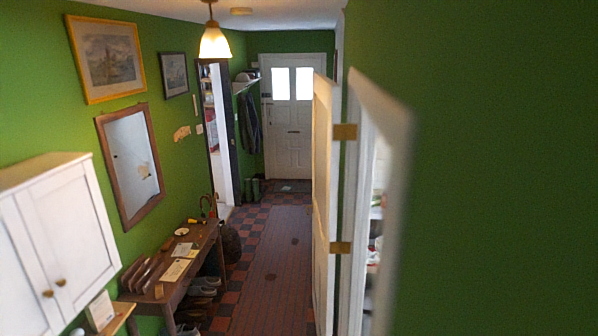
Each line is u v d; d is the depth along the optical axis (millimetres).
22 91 1264
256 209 4476
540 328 149
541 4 153
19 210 1056
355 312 1745
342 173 1942
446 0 276
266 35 4609
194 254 2222
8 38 1205
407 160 380
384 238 459
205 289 2727
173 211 2542
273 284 3046
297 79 4832
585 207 125
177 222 2614
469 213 225
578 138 129
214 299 2882
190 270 2142
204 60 3086
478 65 216
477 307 211
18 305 1065
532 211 157
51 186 1176
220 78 3877
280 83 4878
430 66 316
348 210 1503
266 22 3026
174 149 2540
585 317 124
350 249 1586
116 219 1849
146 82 2129
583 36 127
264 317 2675
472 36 225
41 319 1153
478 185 212
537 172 153
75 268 1306
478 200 212
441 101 284
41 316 1153
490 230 196
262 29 4153
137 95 2031
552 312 142
